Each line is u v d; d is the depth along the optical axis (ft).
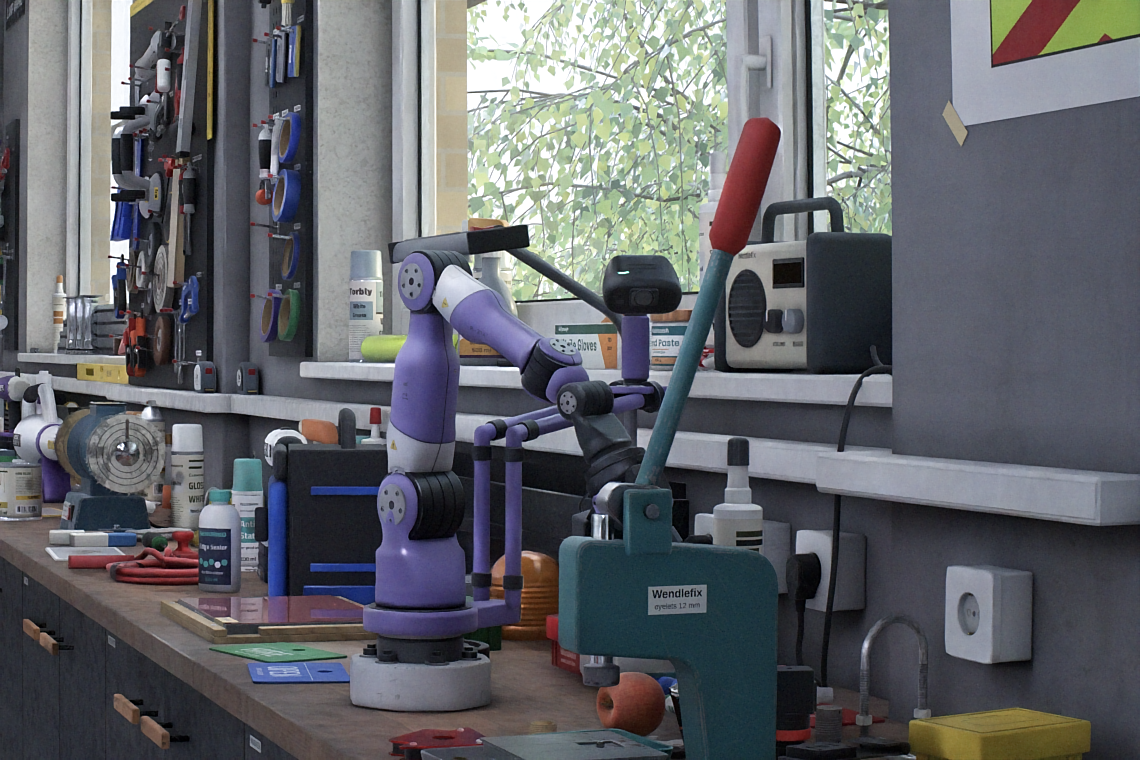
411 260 7.863
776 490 8.705
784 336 8.794
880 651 7.879
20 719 14.060
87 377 22.862
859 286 8.591
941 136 7.167
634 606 5.856
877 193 32.465
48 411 18.137
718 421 9.224
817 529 8.369
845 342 8.566
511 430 8.358
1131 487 6.017
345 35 15.279
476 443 8.460
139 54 20.009
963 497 6.665
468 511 11.058
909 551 7.325
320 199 15.202
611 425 7.254
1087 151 6.364
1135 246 6.130
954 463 6.812
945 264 7.138
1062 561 6.453
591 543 5.836
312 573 10.870
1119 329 6.201
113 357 21.927
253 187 16.966
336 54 15.260
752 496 8.907
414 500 7.801
